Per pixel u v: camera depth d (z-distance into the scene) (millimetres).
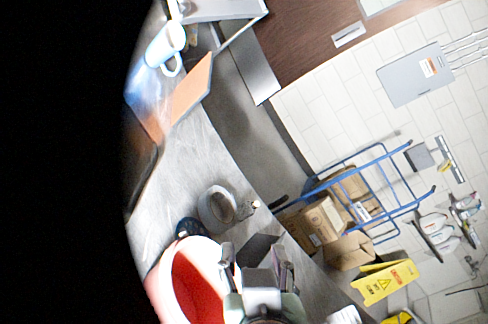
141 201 337
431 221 3116
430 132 2904
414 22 2449
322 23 2180
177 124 517
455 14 2484
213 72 1775
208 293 380
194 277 374
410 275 2825
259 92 2275
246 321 119
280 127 2572
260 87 2260
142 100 392
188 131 557
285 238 838
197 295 379
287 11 2065
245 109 2137
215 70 1807
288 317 140
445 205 3185
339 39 2221
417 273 2845
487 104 2892
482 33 2598
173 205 436
